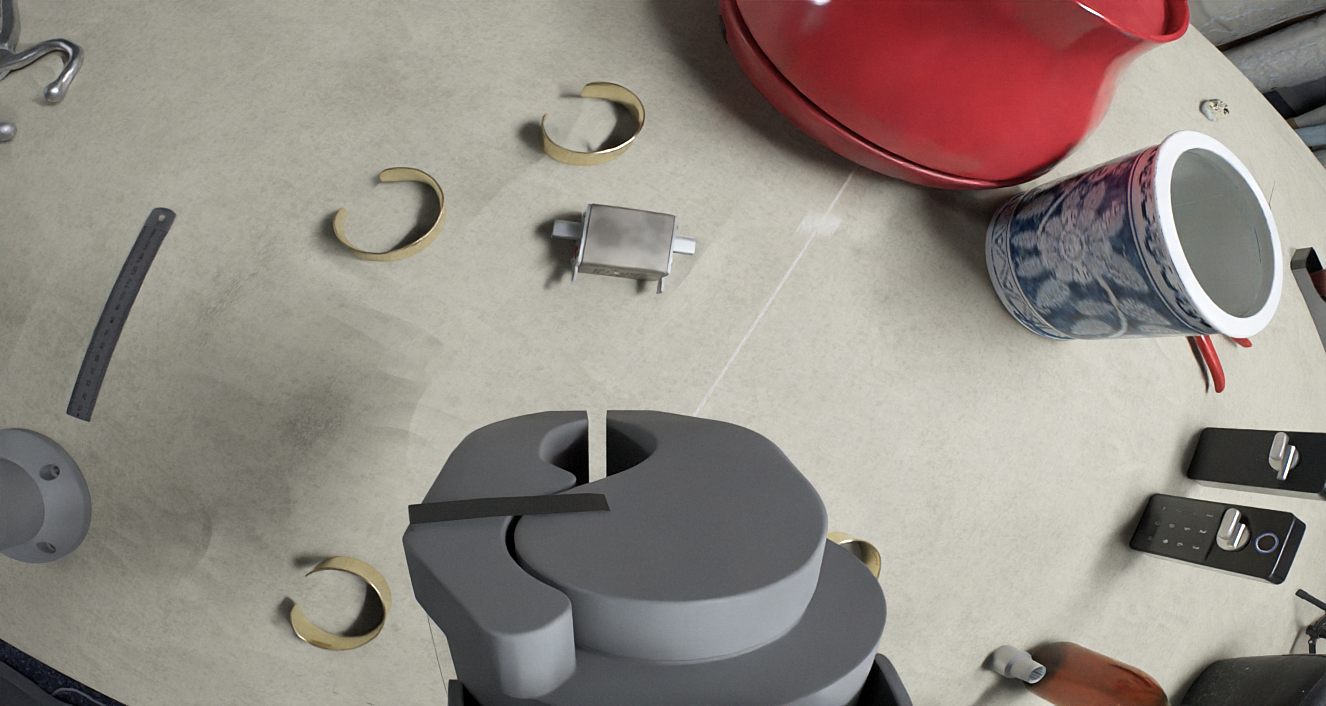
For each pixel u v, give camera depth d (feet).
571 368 1.199
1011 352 1.473
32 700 2.530
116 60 0.965
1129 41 0.783
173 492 0.989
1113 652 1.572
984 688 1.427
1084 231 1.137
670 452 0.400
